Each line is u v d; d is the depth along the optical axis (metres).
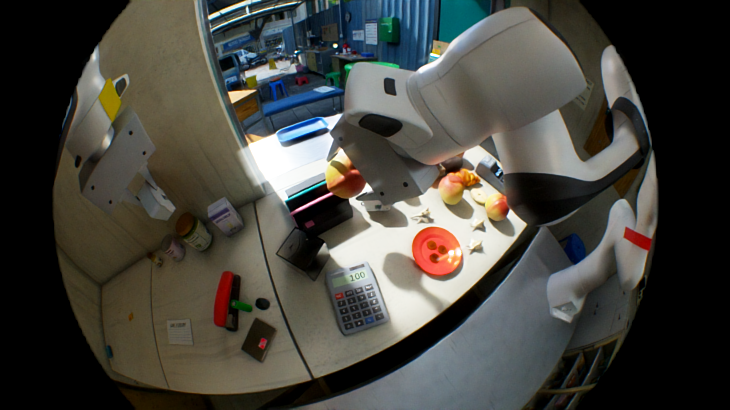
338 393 0.279
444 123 0.120
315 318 0.343
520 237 1.331
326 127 0.812
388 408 0.230
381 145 0.202
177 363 0.202
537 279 0.369
